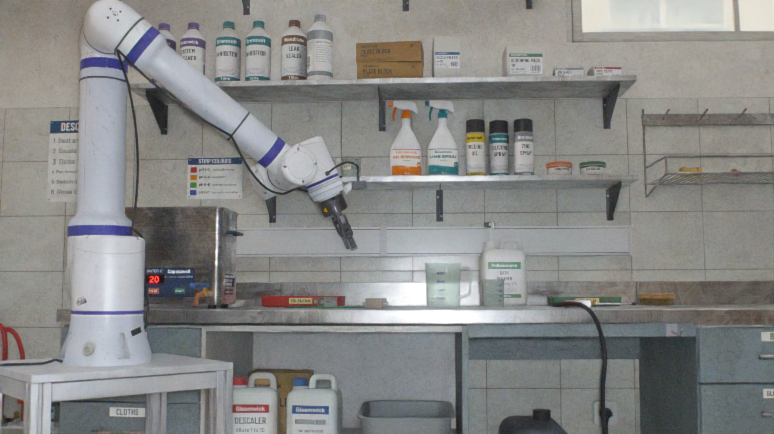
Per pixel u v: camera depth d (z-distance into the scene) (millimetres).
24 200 2758
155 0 2809
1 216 2758
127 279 1696
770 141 2632
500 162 2551
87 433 2063
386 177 2489
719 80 2668
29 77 2808
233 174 2718
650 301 2547
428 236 2631
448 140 2555
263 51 2599
